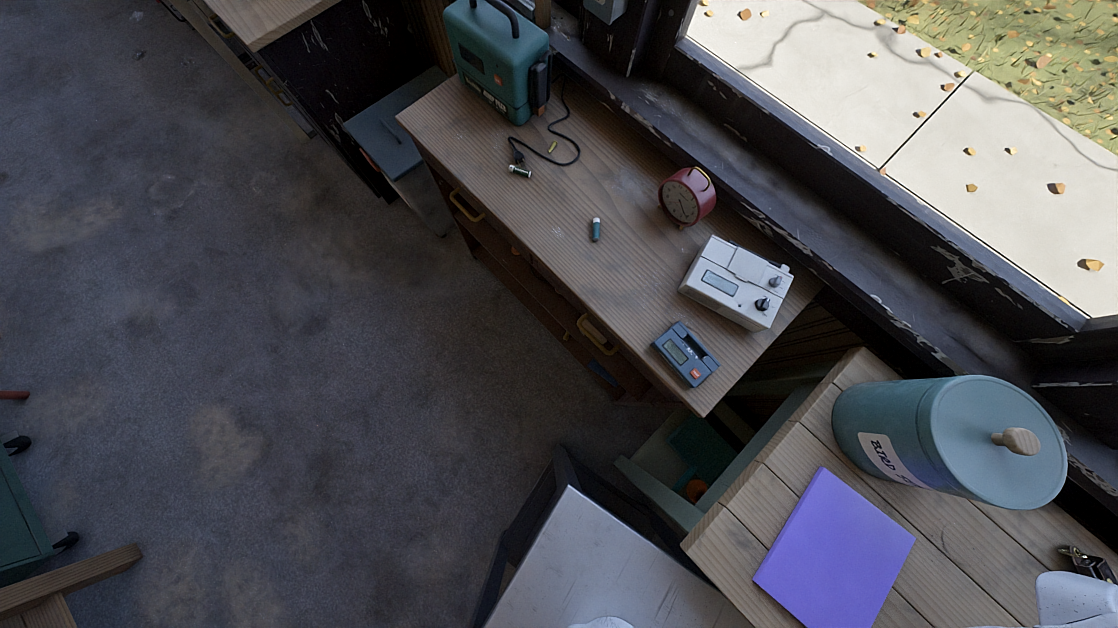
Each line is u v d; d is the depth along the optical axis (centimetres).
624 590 64.6
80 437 143.3
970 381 48.0
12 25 206.3
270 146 181.1
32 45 201.8
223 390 147.8
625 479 137.0
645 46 70.1
